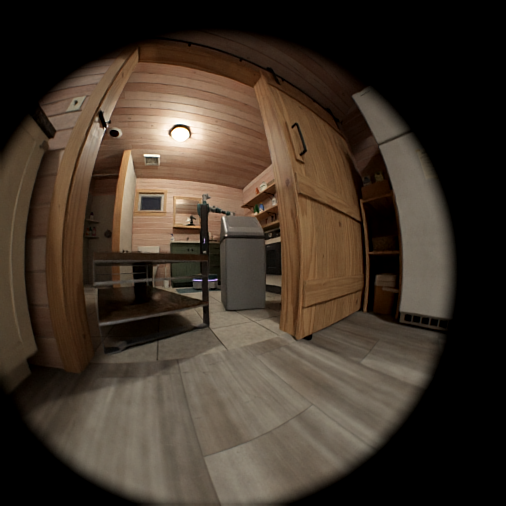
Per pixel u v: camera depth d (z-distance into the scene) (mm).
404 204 431
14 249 228
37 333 318
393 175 445
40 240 326
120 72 336
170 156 2235
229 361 532
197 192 3230
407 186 386
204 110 1325
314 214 645
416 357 242
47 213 329
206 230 2339
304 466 121
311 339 627
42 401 188
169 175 2855
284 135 592
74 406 224
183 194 3129
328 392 292
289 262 733
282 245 776
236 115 1402
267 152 2124
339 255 732
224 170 2771
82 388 297
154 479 114
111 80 318
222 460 164
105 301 838
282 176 710
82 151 353
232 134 1767
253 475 127
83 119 317
